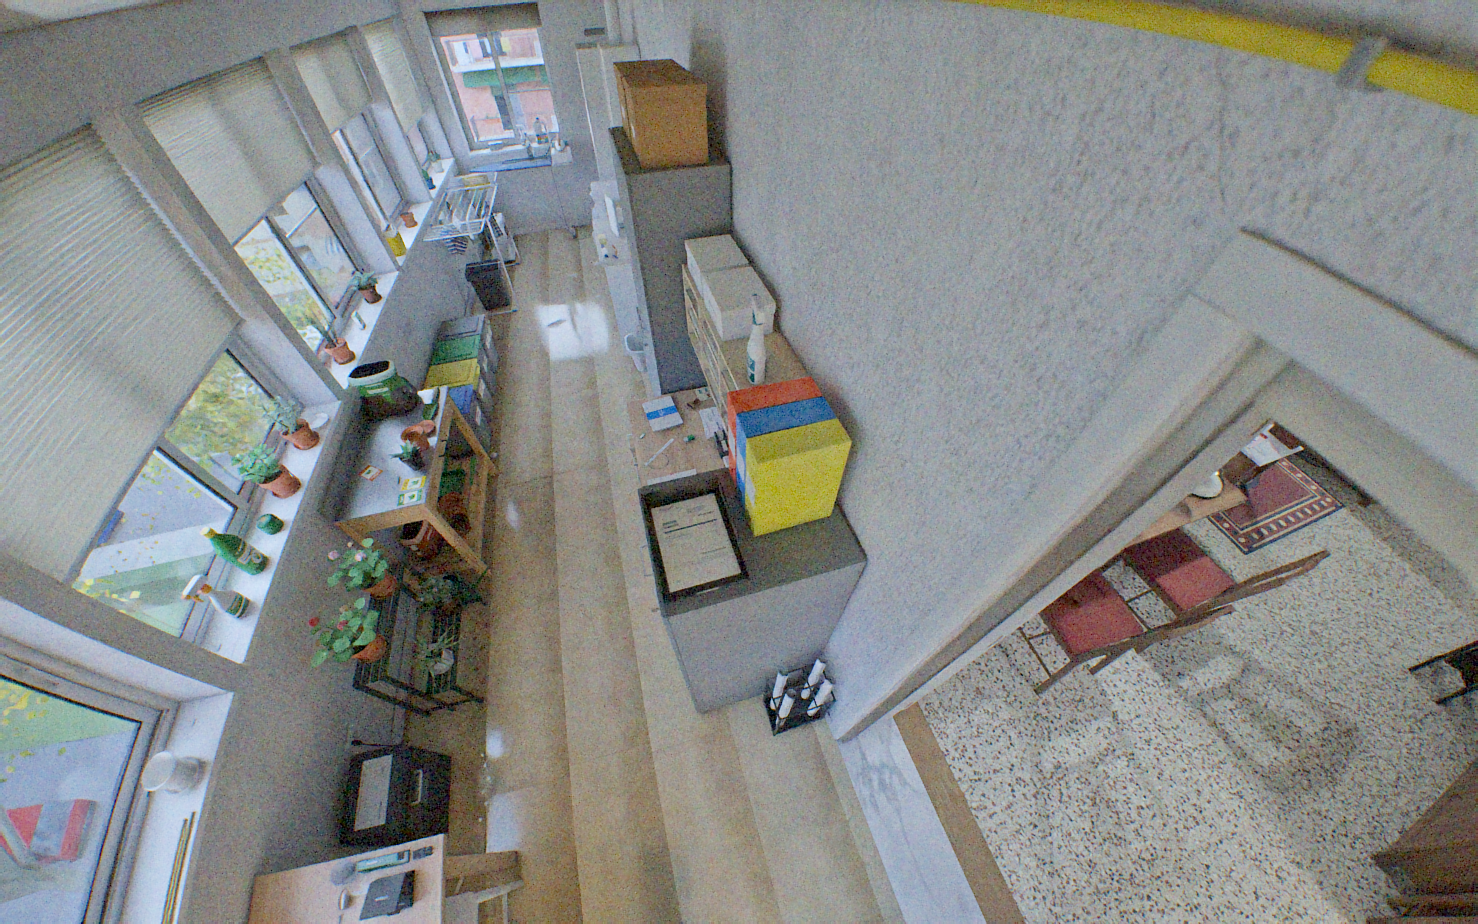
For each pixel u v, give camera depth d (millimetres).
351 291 2885
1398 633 2375
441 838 1301
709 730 2165
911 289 860
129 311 1317
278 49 2150
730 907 1725
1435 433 273
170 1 1403
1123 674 2311
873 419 1120
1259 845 1775
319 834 1489
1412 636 2355
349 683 1870
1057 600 2117
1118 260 483
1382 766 1926
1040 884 1750
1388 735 2017
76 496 1062
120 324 1274
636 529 2919
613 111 3514
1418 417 280
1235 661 2330
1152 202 435
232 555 1491
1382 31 253
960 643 995
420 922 1162
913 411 945
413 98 4348
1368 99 271
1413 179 261
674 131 1642
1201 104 373
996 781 2010
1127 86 427
